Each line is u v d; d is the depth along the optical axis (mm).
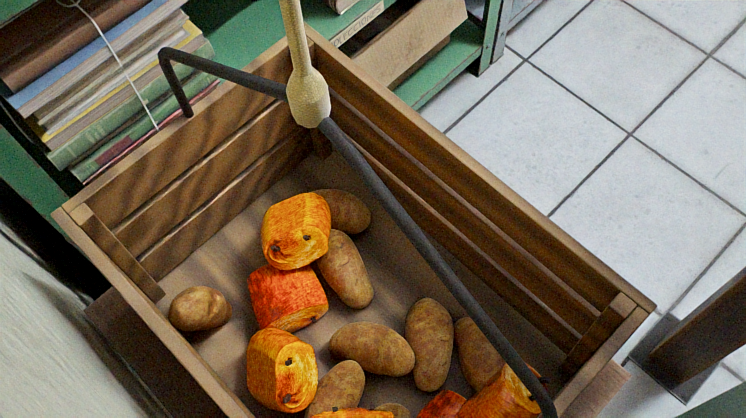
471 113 1533
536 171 1465
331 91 836
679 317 1320
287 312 819
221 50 1042
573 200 1433
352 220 875
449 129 1517
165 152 733
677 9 1638
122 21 791
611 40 1606
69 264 1294
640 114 1517
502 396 689
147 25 805
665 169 1457
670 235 1393
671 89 1542
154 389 857
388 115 751
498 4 1400
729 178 1443
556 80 1563
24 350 480
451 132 1514
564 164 1470
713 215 1408
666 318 1316
